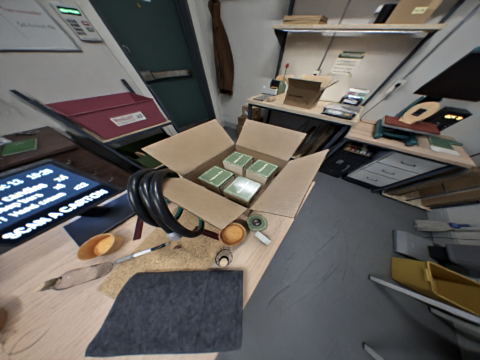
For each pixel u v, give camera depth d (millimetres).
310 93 994
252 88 1638
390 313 799
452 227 999
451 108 919
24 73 773
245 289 257
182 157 309
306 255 1005
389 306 821
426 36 786
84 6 779
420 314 801
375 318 781
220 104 2121
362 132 1102
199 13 1213
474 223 997
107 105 1089
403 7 668
